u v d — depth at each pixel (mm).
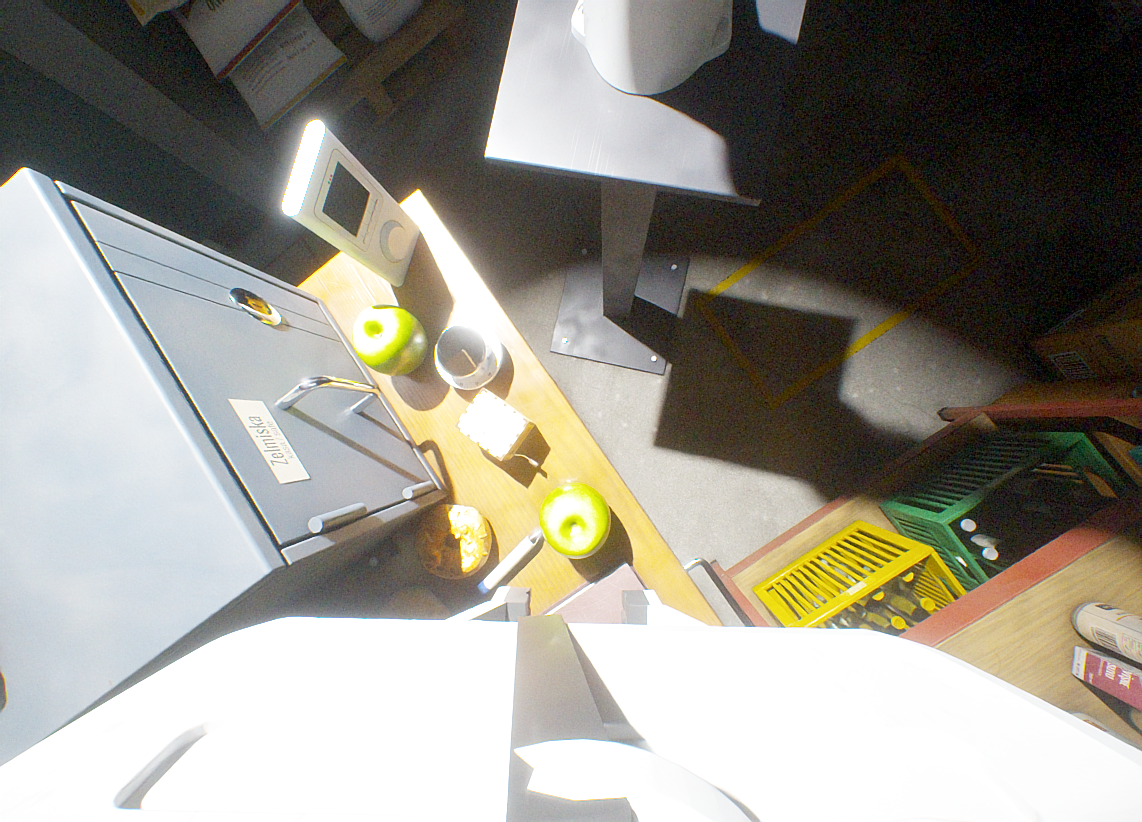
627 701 67
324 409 293
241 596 182
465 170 1291
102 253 207
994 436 947
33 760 52
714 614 360
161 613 184
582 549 308
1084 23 1100
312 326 354
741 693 70
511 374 383
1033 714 61
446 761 56
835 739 61
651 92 372
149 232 249
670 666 78
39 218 195
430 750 58
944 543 849
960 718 64
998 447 908
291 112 1226
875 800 51
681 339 1207
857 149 1160
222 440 201
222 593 181
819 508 1157
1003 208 1115
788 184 1180
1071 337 995
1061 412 825
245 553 180
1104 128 1091
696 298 1204
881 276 1148
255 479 204
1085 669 521
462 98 1296
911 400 1134
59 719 189
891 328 1142
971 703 67
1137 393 790
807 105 1177
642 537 367
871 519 1011
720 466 1189
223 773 53
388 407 386
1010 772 53
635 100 377
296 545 200
